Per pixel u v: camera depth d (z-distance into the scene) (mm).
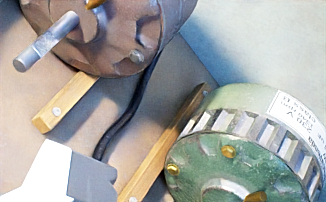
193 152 332
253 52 413
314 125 339
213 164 328
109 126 356
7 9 332
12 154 306
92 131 346
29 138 316
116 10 293
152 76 394
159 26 294
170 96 400
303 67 402
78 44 319
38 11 319
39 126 318
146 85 376
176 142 341
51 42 282
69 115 338
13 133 310
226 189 327
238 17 401
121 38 303
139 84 375
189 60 424
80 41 309
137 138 368
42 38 279
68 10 300
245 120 329
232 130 319
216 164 327
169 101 398
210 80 434
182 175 346
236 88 351
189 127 349
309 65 398
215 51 428
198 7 412
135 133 368
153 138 377
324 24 375
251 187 324
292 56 400
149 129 377
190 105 395
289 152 320
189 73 420
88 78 343
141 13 289
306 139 329
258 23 397
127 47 305
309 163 325
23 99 321
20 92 321
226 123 330
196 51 436
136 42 301
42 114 314
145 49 303
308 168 323
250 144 313
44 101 330
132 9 289
